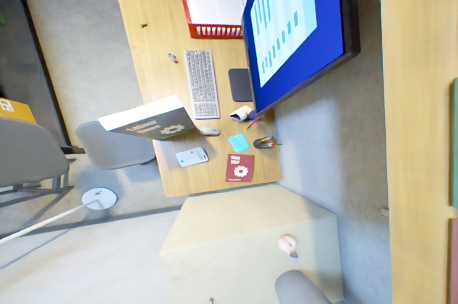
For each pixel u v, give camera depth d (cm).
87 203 103.0
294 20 23.5
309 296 28.5
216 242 31.3
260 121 59.3
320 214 37.9
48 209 110.0
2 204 73.1
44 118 96.6
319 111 36.4
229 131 57.2
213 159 57.0
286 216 38.6
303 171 47.7
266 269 34.4
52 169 53.1
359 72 25.8
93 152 70.6
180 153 53.1
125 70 111.6
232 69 54.1
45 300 50.8
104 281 56.3
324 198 40.5
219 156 57.4
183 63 51.8
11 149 44.8
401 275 6.6
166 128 39.2
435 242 5.3
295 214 39.2
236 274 33.0
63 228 105.8
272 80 33.1
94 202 108.7
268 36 31.3
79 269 64.1
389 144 6.1
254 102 45.4
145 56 49.3
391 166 6.2
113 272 60.4
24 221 107.8
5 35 89.2
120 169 117.1
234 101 56.5
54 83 103.9
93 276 59.3
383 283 28.8
